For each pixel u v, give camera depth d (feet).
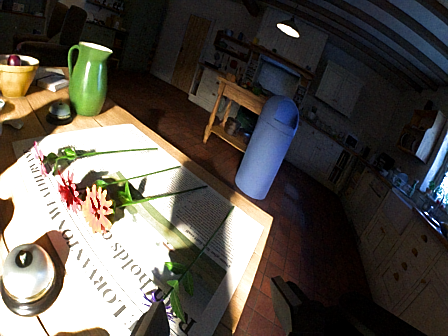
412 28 4.974
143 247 0.958
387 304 4.106
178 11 17.284
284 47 13.013
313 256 5.906
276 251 5.434
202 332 0.723
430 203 5.549
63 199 0.820
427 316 2.630
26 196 0.786
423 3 3.621
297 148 13.622
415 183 6.738
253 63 15.022
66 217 0.841
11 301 0.411
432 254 3.295
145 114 9.681
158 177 1.522
